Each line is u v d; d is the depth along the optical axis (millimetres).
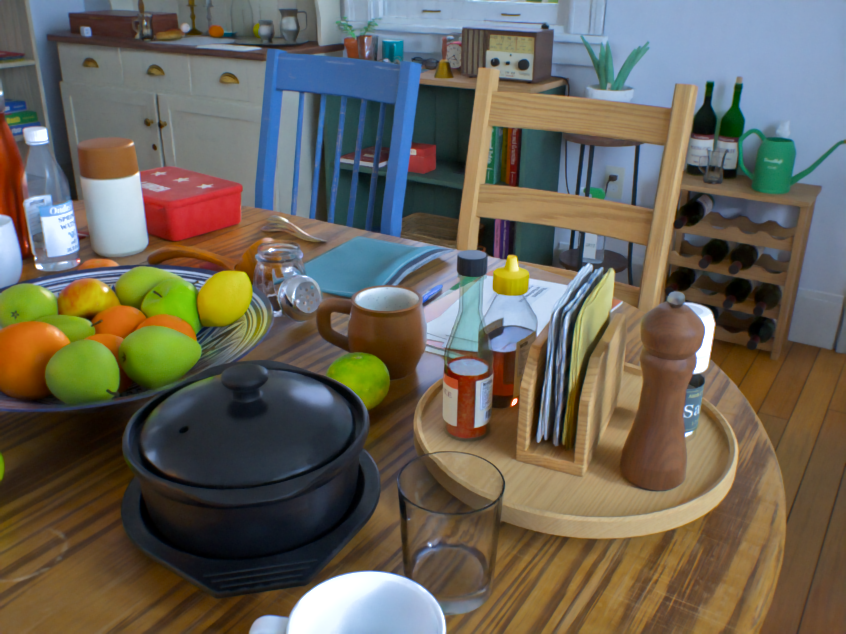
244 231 1448
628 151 2915
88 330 912
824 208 2633
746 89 2640
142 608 613
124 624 599
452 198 3362
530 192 1561
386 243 1384
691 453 751
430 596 542
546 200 1549
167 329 853
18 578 642
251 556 625
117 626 597
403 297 973
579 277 752
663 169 1409
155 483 598
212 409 647
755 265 2634
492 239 3325
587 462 720
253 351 1012
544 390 708
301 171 3366
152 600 621
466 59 2890
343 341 968
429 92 3256
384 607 564
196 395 672
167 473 608
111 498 737
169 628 596
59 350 799
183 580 641
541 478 713
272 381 691
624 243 3037
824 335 2747
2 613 608
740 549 680
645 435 686
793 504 1971
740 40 2602
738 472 782
